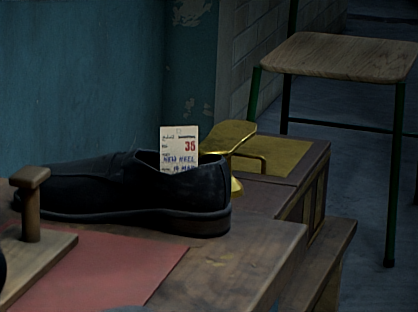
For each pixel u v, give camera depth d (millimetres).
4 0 1876
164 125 2693
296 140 2435
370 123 3932
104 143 2380
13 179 1382
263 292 1355
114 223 1529
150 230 1509
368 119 3971
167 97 2663
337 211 3231
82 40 2191
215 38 2567
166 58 2628
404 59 2909
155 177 1482
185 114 2663
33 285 1352
